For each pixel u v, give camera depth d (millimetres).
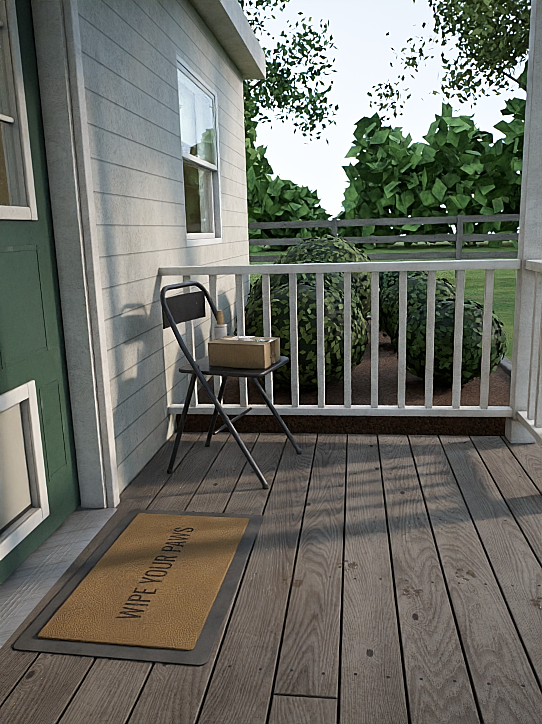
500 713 1305
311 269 2871
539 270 2529
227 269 2919
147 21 2807
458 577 1813
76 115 2052
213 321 2997
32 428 1969
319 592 1758
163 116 3042
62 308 2177
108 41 2360
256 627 1610
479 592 1736
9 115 1901
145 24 2780
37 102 2022
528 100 2639
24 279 1941
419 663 1461
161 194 3009
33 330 1996
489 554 1936
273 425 3193
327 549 1993
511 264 2758
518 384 2853
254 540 2056
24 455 1977
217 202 4349
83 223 2126
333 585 1791
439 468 2633
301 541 2049
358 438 3039
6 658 1519
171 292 3173
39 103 2035
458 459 2729
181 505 2345
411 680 1407
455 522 2150
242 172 5201
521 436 2890
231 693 1383
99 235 2275
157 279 2947
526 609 1655
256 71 5094
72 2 1991
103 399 2254
